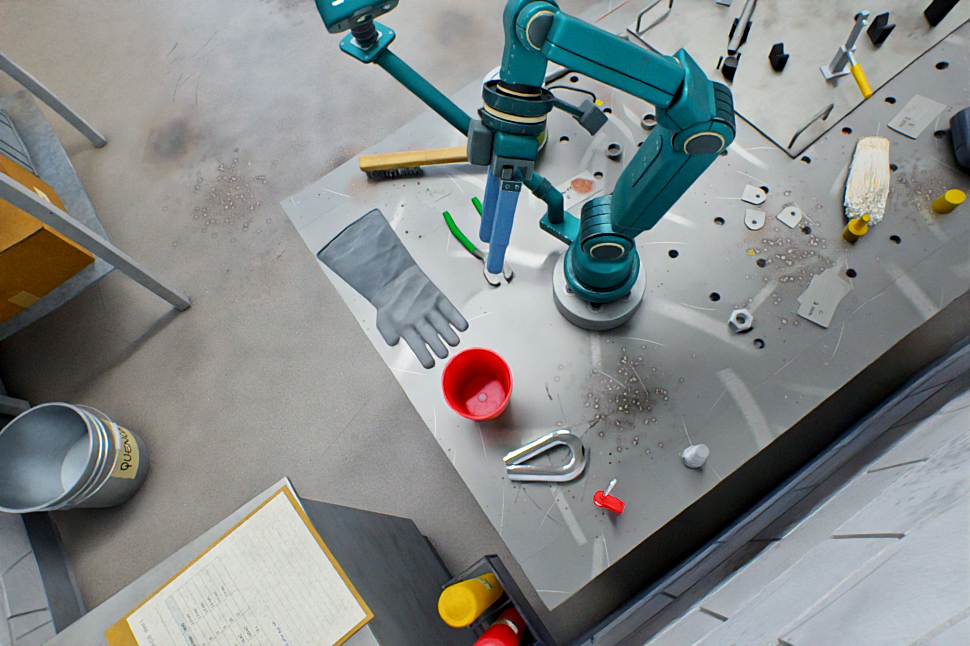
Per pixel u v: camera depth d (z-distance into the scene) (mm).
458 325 992
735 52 1082
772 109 1068
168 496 1847
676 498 869
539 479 884
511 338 982
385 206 1098
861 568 691
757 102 1076
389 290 1025
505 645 855
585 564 853
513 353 973
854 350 911
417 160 1078
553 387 946
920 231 964
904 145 1020
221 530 869
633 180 688
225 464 1861
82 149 2383
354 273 1043
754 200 1014
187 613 828
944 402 1172
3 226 1636
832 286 944
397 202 1098
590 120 590
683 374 929
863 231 946
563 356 962
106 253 1682
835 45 1100
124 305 2105
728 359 929
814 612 661
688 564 1505
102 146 2376
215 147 2302
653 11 1176
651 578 1613
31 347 2091
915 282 936
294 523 855
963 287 925
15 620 1588
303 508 868
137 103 2435
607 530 865
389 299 1022
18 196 1413
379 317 1014
